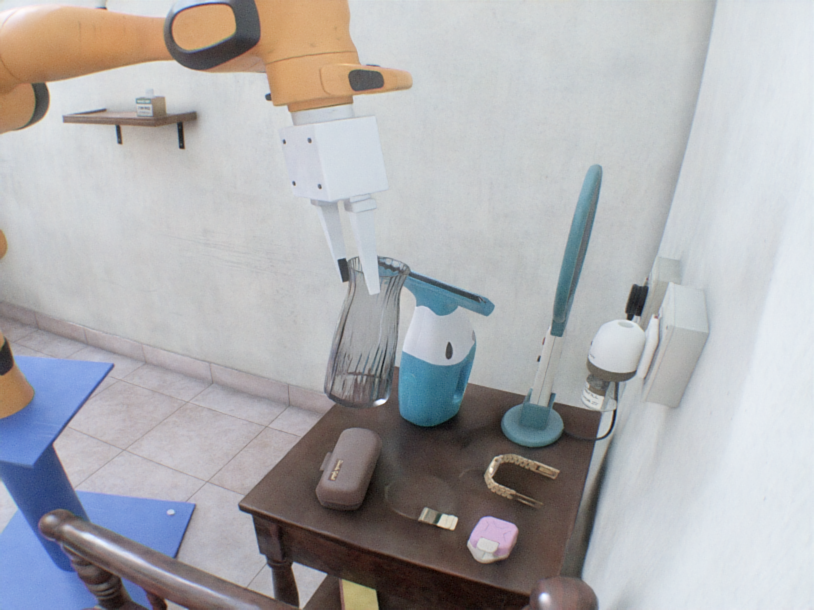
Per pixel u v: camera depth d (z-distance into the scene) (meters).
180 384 2.004
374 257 0.593
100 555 0.661
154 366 2.100
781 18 0.382
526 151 1.244
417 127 1.304
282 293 1.704
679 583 0.290
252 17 0.480
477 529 0.739
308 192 0.578
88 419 1.782
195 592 0.616
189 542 1.362
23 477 1.026
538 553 0.736
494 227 1.364
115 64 0.620
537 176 1.264
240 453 1.693
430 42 1.190
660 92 1.078
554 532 0.772
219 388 1.998
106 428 1.749
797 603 0.151
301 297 1.685
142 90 1.515
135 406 1.867
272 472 0.862
